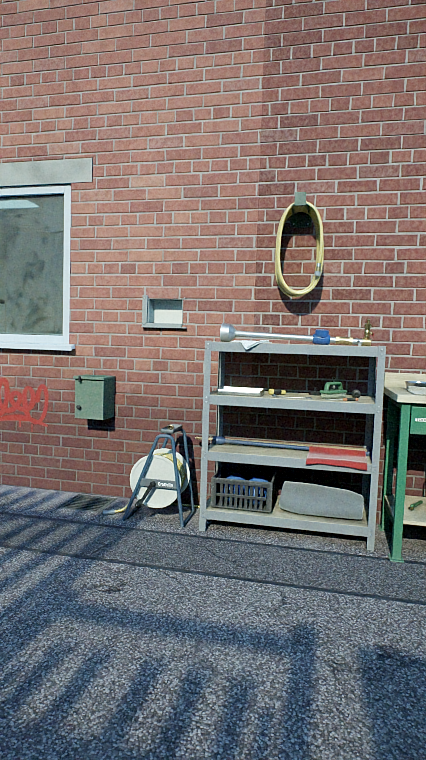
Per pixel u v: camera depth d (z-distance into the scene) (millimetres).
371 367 2736
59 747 1187
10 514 2761
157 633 1672
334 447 2718
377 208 2677
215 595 1939
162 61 2886
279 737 1240
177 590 1969
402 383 2682
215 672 1481
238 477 2781
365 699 1385
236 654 1571
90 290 3083
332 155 2711
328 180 2729
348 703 1367
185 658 1543
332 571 2181
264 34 2753
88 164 3027
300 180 2760
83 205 3055
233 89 2806
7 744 1190
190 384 2982
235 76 2799
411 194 2635
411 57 2591
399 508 2300
